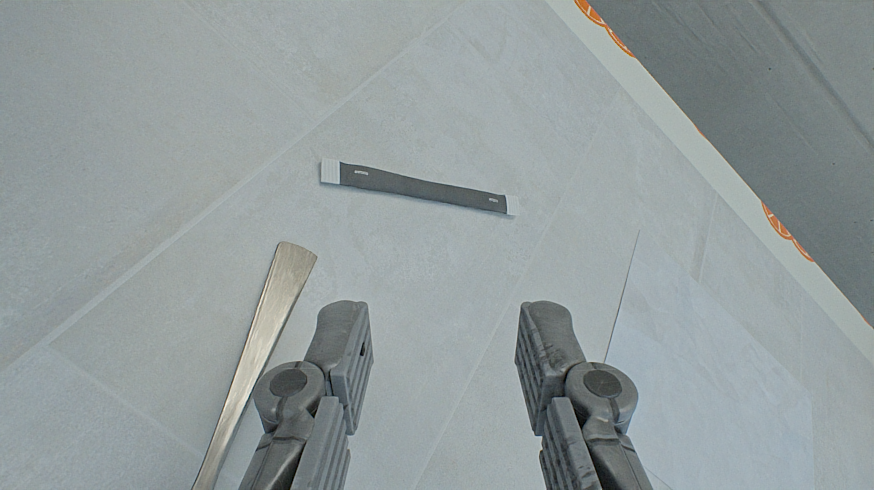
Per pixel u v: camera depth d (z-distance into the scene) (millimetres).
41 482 120
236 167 176
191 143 170
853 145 474
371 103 221
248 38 198
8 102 145
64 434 125
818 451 324
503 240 235
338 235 188
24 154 142
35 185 141
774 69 463
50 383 127
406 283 197
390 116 224
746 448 281
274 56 202
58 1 163
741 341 320
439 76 253
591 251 269
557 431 86
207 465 132
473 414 192
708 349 296
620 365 248
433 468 175
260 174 180
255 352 152
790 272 403
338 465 90
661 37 494
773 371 328
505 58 290
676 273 307
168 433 137
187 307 151
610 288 267
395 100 230
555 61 320
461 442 185
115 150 156
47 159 145
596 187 294
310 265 175
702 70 496
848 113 457
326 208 189
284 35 208
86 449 126
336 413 89
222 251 163
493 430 195
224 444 136
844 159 488
